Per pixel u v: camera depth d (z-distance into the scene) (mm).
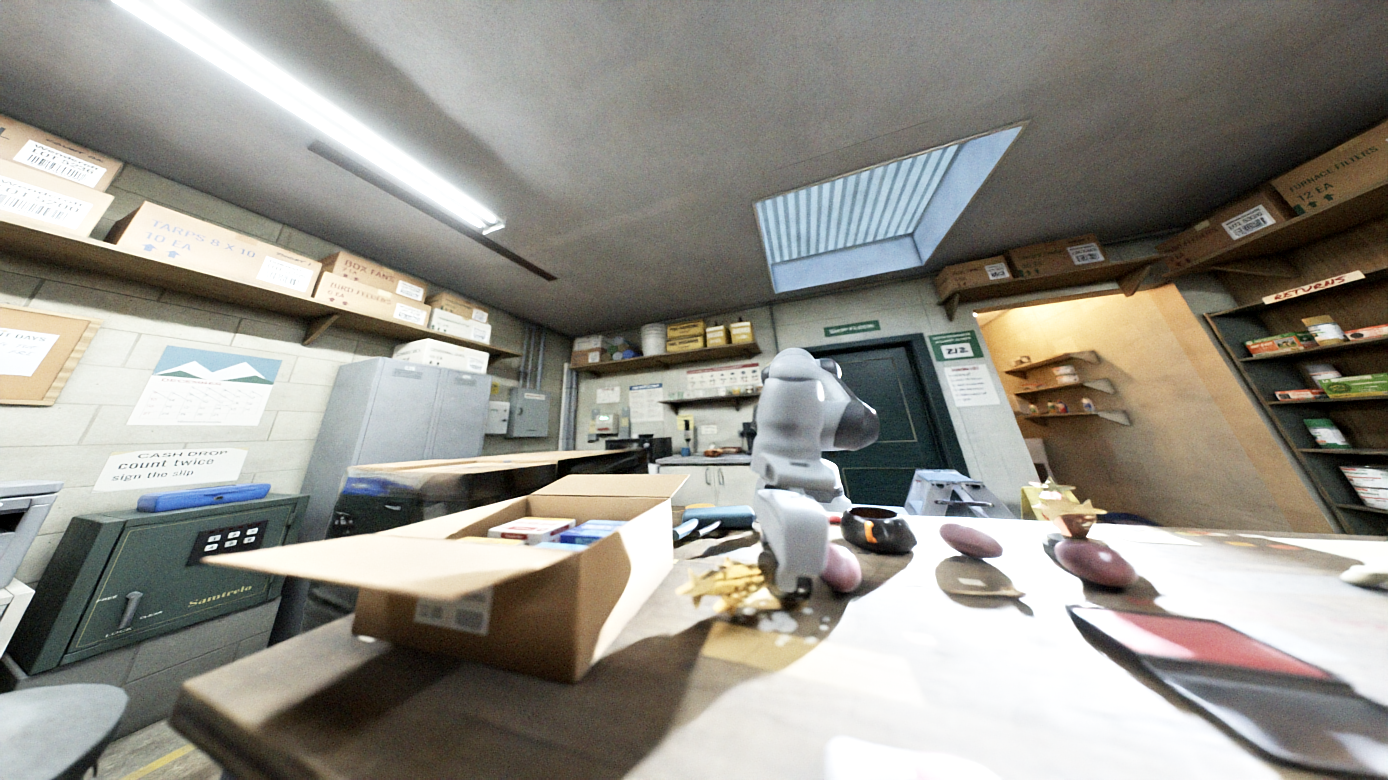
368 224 1642
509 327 2818
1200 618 268
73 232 977
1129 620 271
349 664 272
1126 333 2222
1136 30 952
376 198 1472
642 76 1019
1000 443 1993
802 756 179
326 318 1578
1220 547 431
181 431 1254
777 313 2785
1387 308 1345
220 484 1317
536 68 984
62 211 966
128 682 921
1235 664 218
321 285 1486
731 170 1400
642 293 2572
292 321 1586
